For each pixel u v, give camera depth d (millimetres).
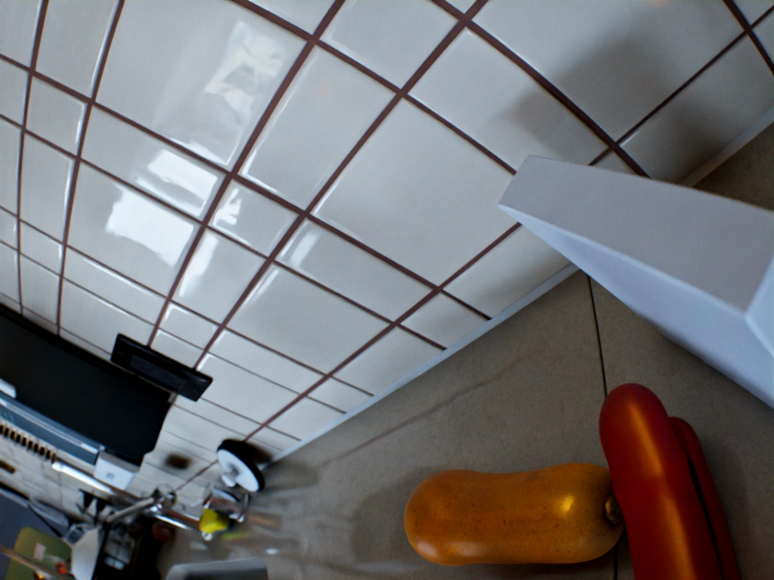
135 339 500
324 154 295
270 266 380
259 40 241
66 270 426
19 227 391
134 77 264
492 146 272
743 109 211
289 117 278
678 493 148
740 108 212
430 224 324
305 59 249
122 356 524
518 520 212
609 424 180
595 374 271
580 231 143
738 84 201
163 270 403
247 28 236
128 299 444
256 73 257
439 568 303
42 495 1672
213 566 771
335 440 544
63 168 328
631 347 255
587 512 189
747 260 85
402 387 470
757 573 131
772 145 203
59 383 502
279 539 547
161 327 472
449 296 377
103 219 365
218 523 708
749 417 170
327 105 269
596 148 259
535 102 246
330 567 421
